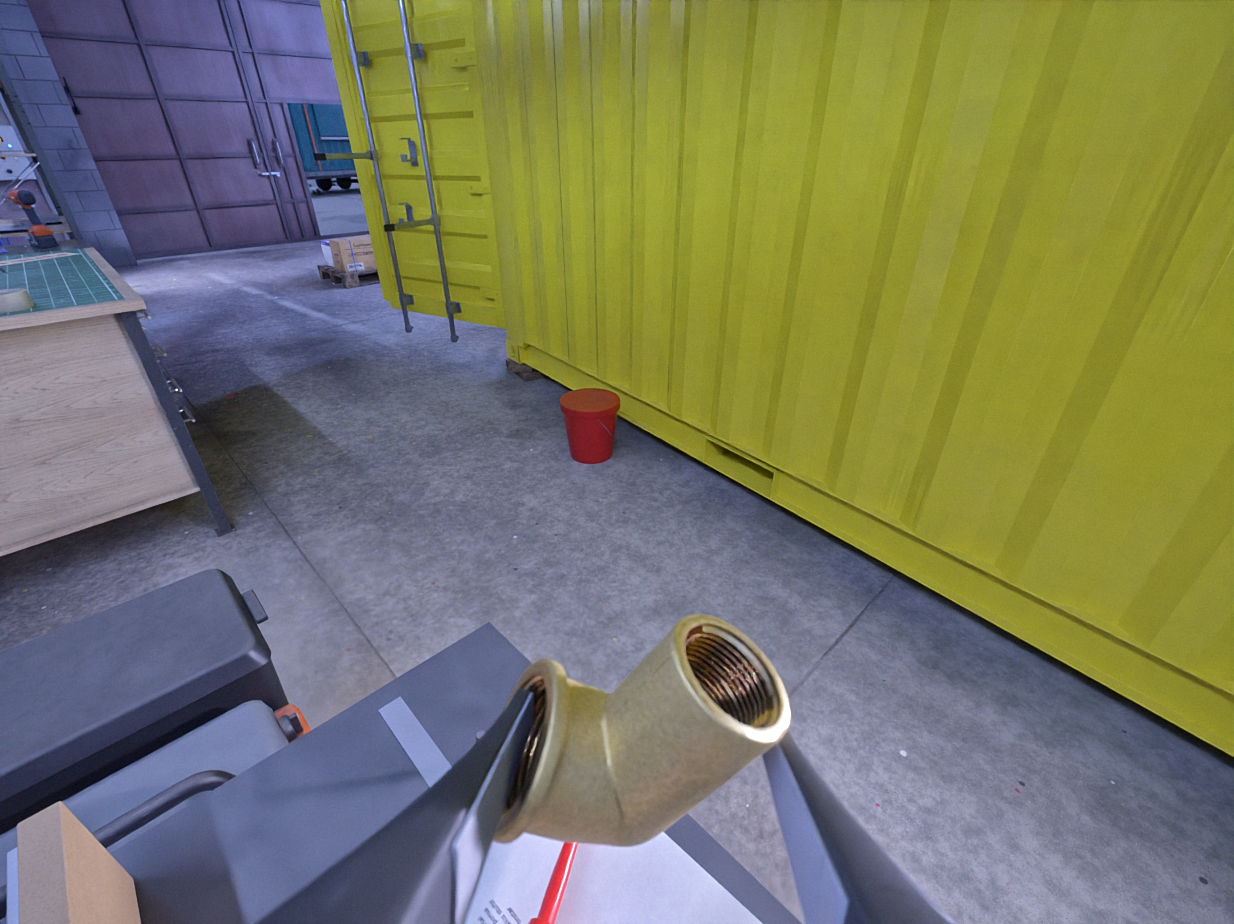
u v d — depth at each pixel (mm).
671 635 131
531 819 125
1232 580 1133
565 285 2860
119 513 1920
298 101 8190
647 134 2060
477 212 3376
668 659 126
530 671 157
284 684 1550
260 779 400
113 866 325
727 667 145
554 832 133
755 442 2146
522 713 140
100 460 1857
